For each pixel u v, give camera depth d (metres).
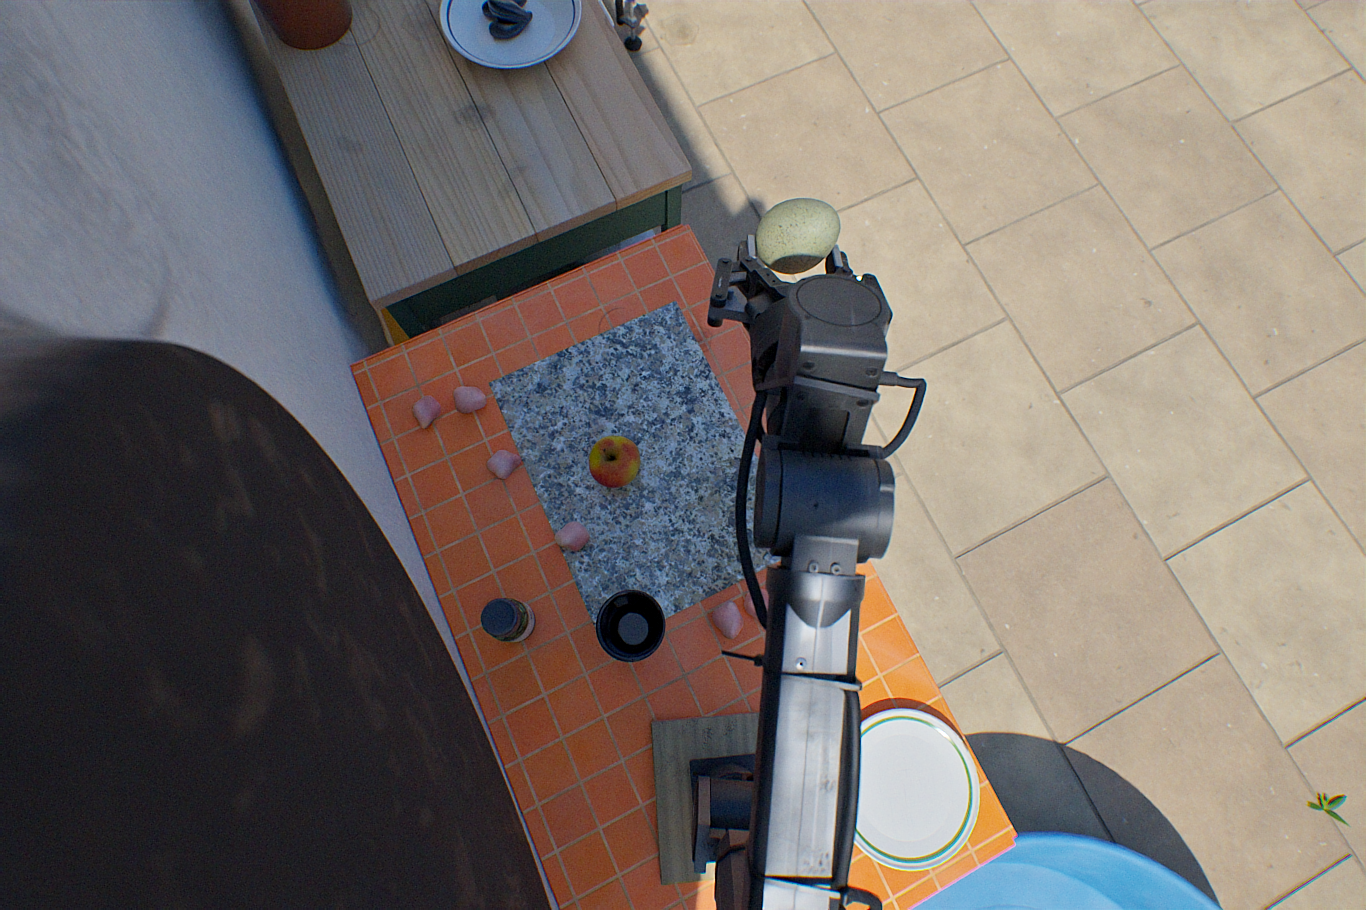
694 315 0.998
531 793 0.831
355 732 0.293
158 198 0.593
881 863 0.806
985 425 1.879
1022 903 1.563
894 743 0.848
